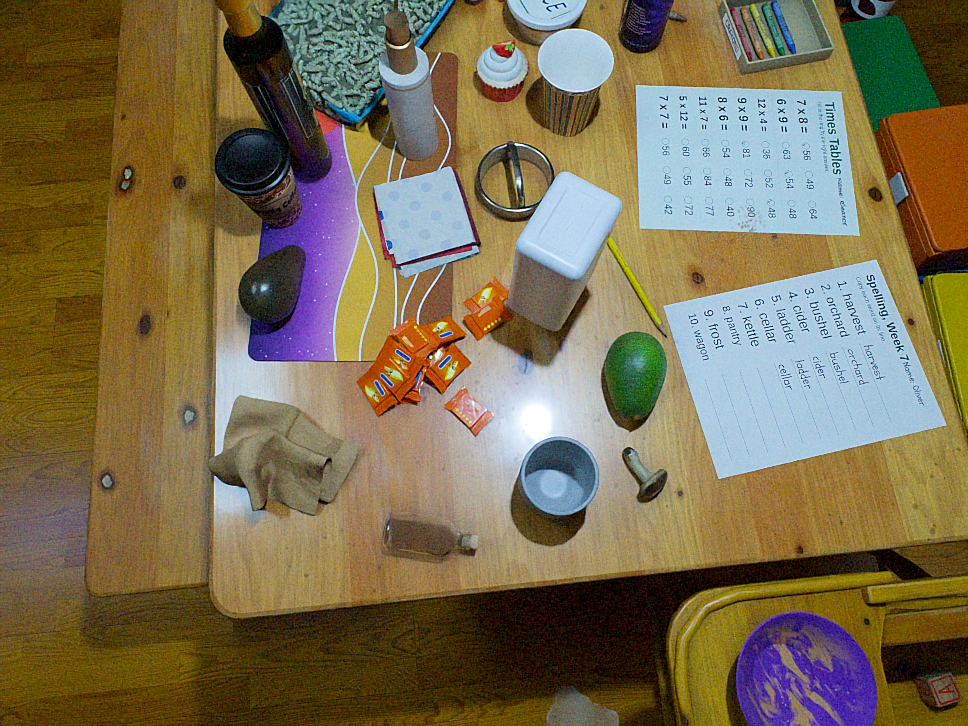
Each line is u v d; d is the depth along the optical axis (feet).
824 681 2.184
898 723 2.752
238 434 2.434
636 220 2.705
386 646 4.535
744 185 2.747
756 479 2.414
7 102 5.752
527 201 2.729
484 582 2.315
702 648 2.253
